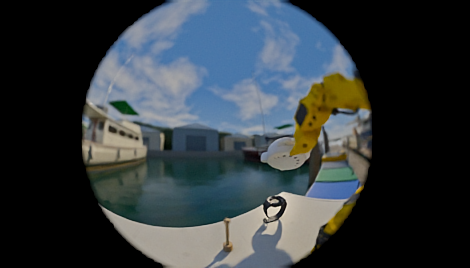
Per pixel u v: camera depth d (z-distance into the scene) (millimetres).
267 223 154
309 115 83
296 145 128
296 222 114
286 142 189
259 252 60
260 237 107
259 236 111
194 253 58
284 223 131
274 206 159
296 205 190
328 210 75
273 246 66
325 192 251
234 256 58
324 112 75
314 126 96
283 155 202
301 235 61
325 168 602
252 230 139
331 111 70
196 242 94
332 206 75
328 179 364
